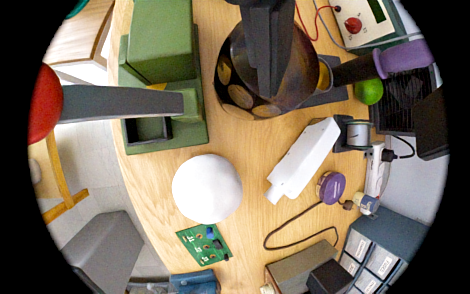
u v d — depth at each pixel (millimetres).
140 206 146
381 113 218
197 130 142
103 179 760
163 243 157
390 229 191
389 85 185
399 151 251
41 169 381
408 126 170
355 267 243
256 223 190
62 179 487
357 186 254
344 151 215
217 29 150
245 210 183
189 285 155
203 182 100
